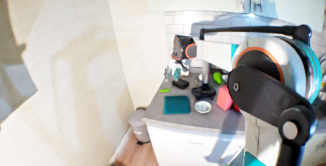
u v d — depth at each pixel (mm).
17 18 315
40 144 491
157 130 687
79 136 814
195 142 647
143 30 1046
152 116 703
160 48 1095
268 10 414
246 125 144
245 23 741
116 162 1259
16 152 323
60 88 663
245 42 121
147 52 1158
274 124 67
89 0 761
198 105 725
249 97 98
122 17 1028
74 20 687
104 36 1013
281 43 80
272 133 95
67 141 700
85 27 795
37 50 480
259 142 115
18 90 389
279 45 78
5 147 265
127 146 1457
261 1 384
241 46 130
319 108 596
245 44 122
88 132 910
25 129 412
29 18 384
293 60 68
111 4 979
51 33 546
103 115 1098
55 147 595
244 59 126
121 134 1406
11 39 315
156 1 584
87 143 891
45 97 558
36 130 481
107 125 1157
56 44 597
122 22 1056
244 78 103
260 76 81
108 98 1160
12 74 350
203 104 727
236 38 828
